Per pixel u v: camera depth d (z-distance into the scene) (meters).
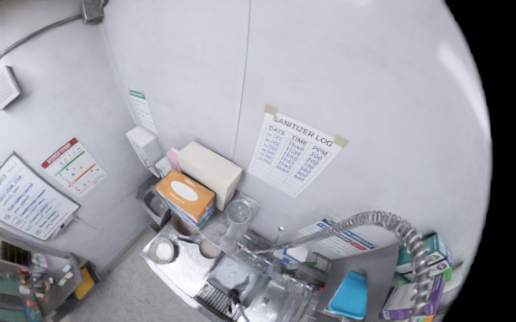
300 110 0.239
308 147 0.272
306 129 0.252
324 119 0.213
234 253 0.884
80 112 0.594
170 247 0.925
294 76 0.205
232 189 0.477
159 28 0.296
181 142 0.671
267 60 0.217
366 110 0.142
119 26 0.369
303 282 0.577
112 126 0.820
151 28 0.309
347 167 0.225
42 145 0.457
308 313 0.629
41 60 0.281
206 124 0.465
